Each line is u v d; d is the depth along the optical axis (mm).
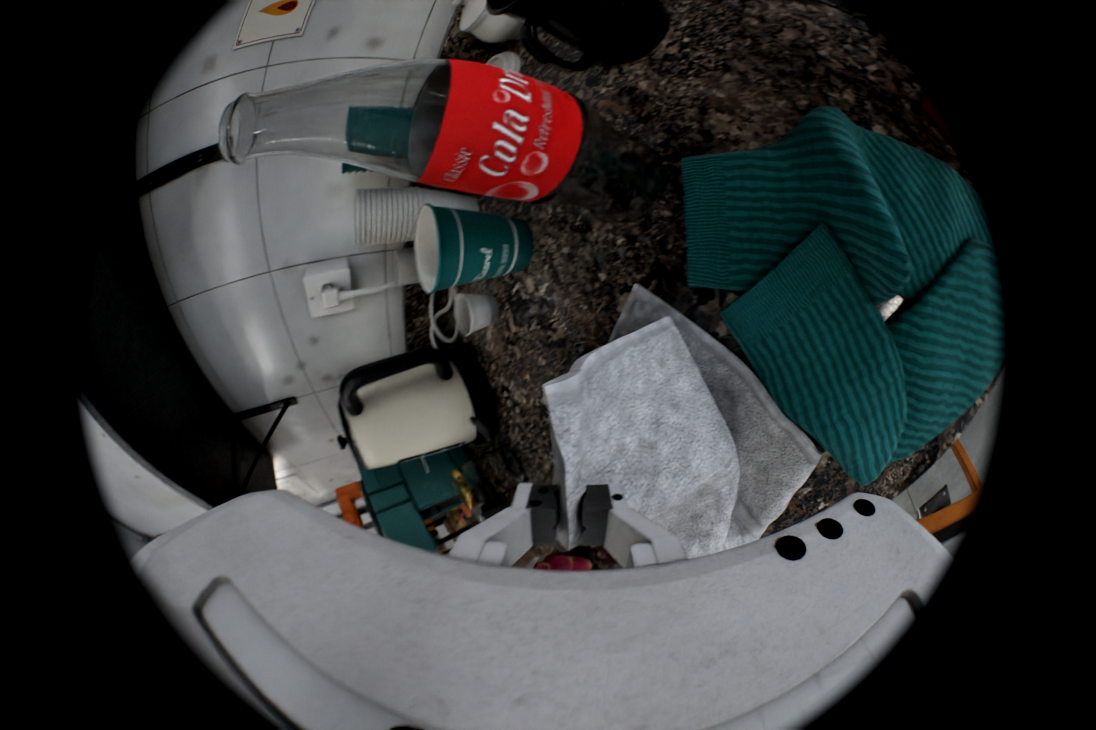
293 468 506
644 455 107
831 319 75
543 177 89
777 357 102
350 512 560
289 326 322
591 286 203
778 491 98
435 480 466
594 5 59
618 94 131
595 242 189
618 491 79
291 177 195
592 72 136
